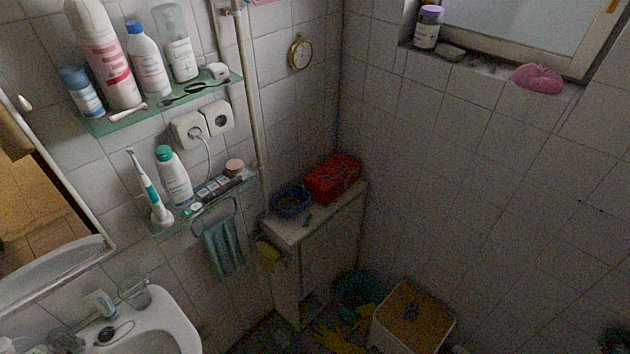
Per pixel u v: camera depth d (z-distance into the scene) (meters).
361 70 1.181
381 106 1.198
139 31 0.633
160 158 0.802
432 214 1.289
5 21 0.540
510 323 1.283
